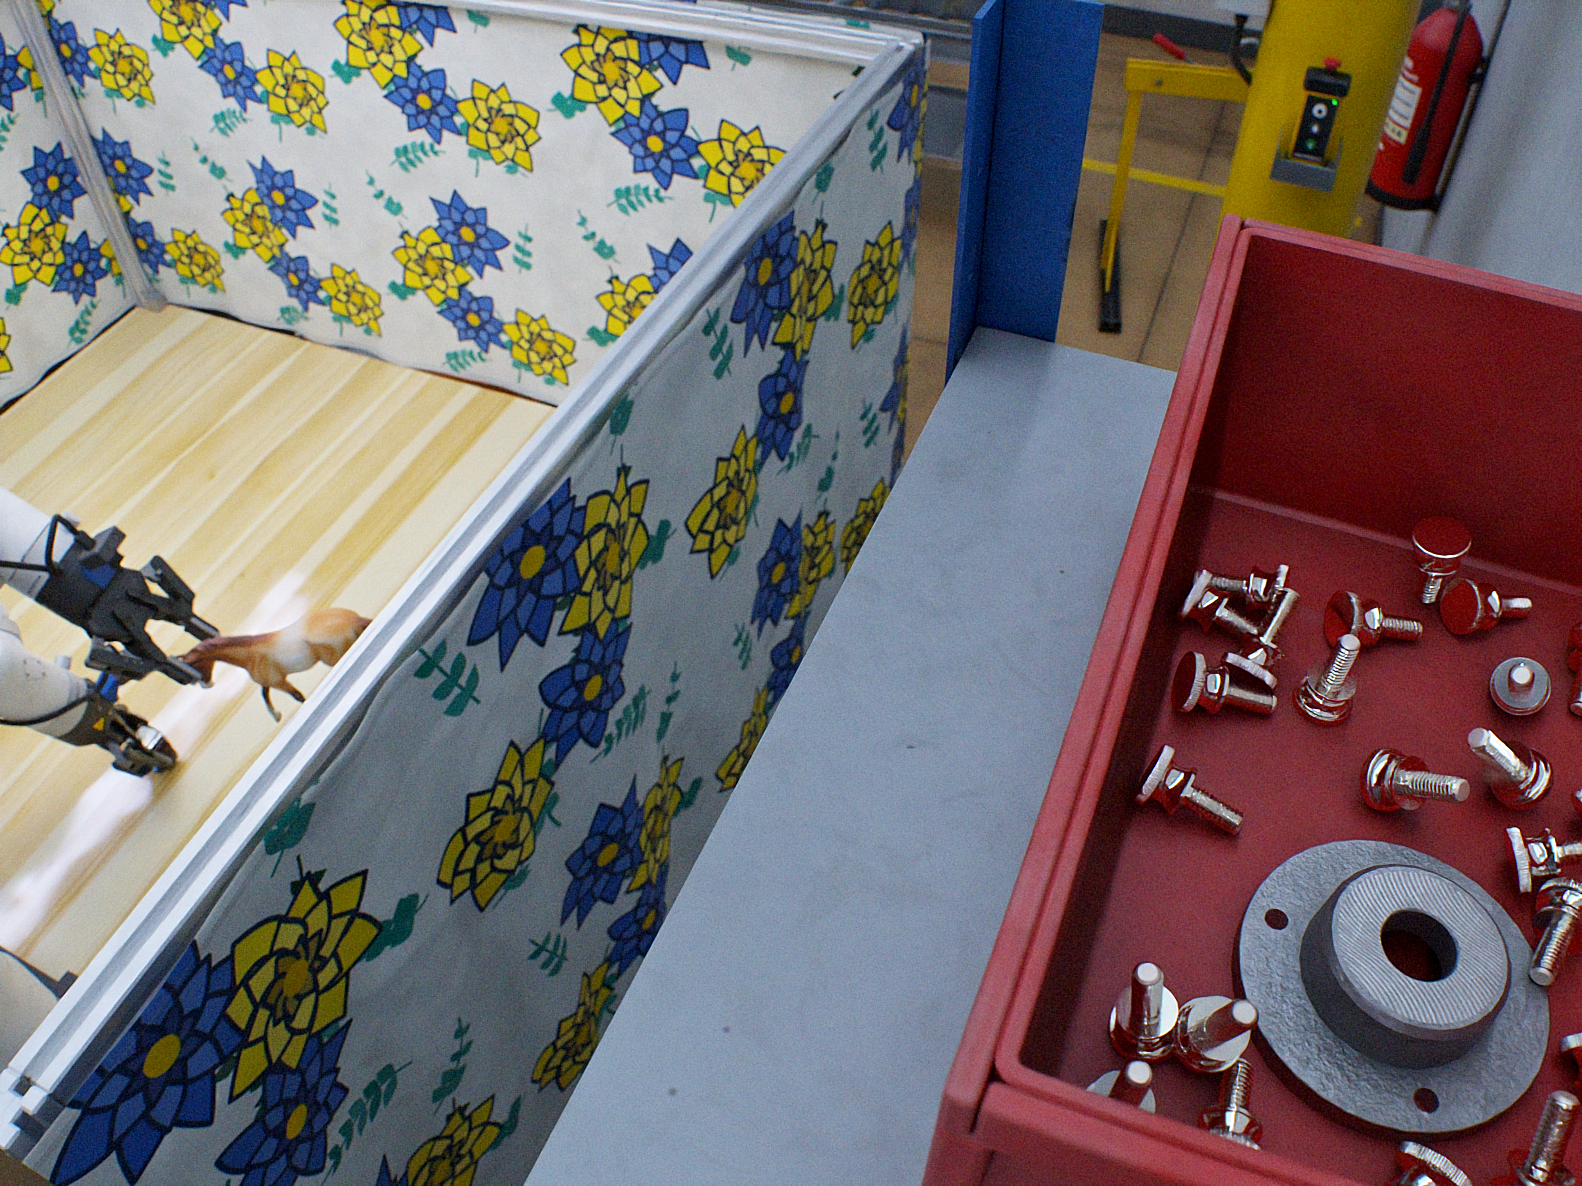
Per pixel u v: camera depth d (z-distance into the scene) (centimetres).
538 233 170.0
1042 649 41.6
